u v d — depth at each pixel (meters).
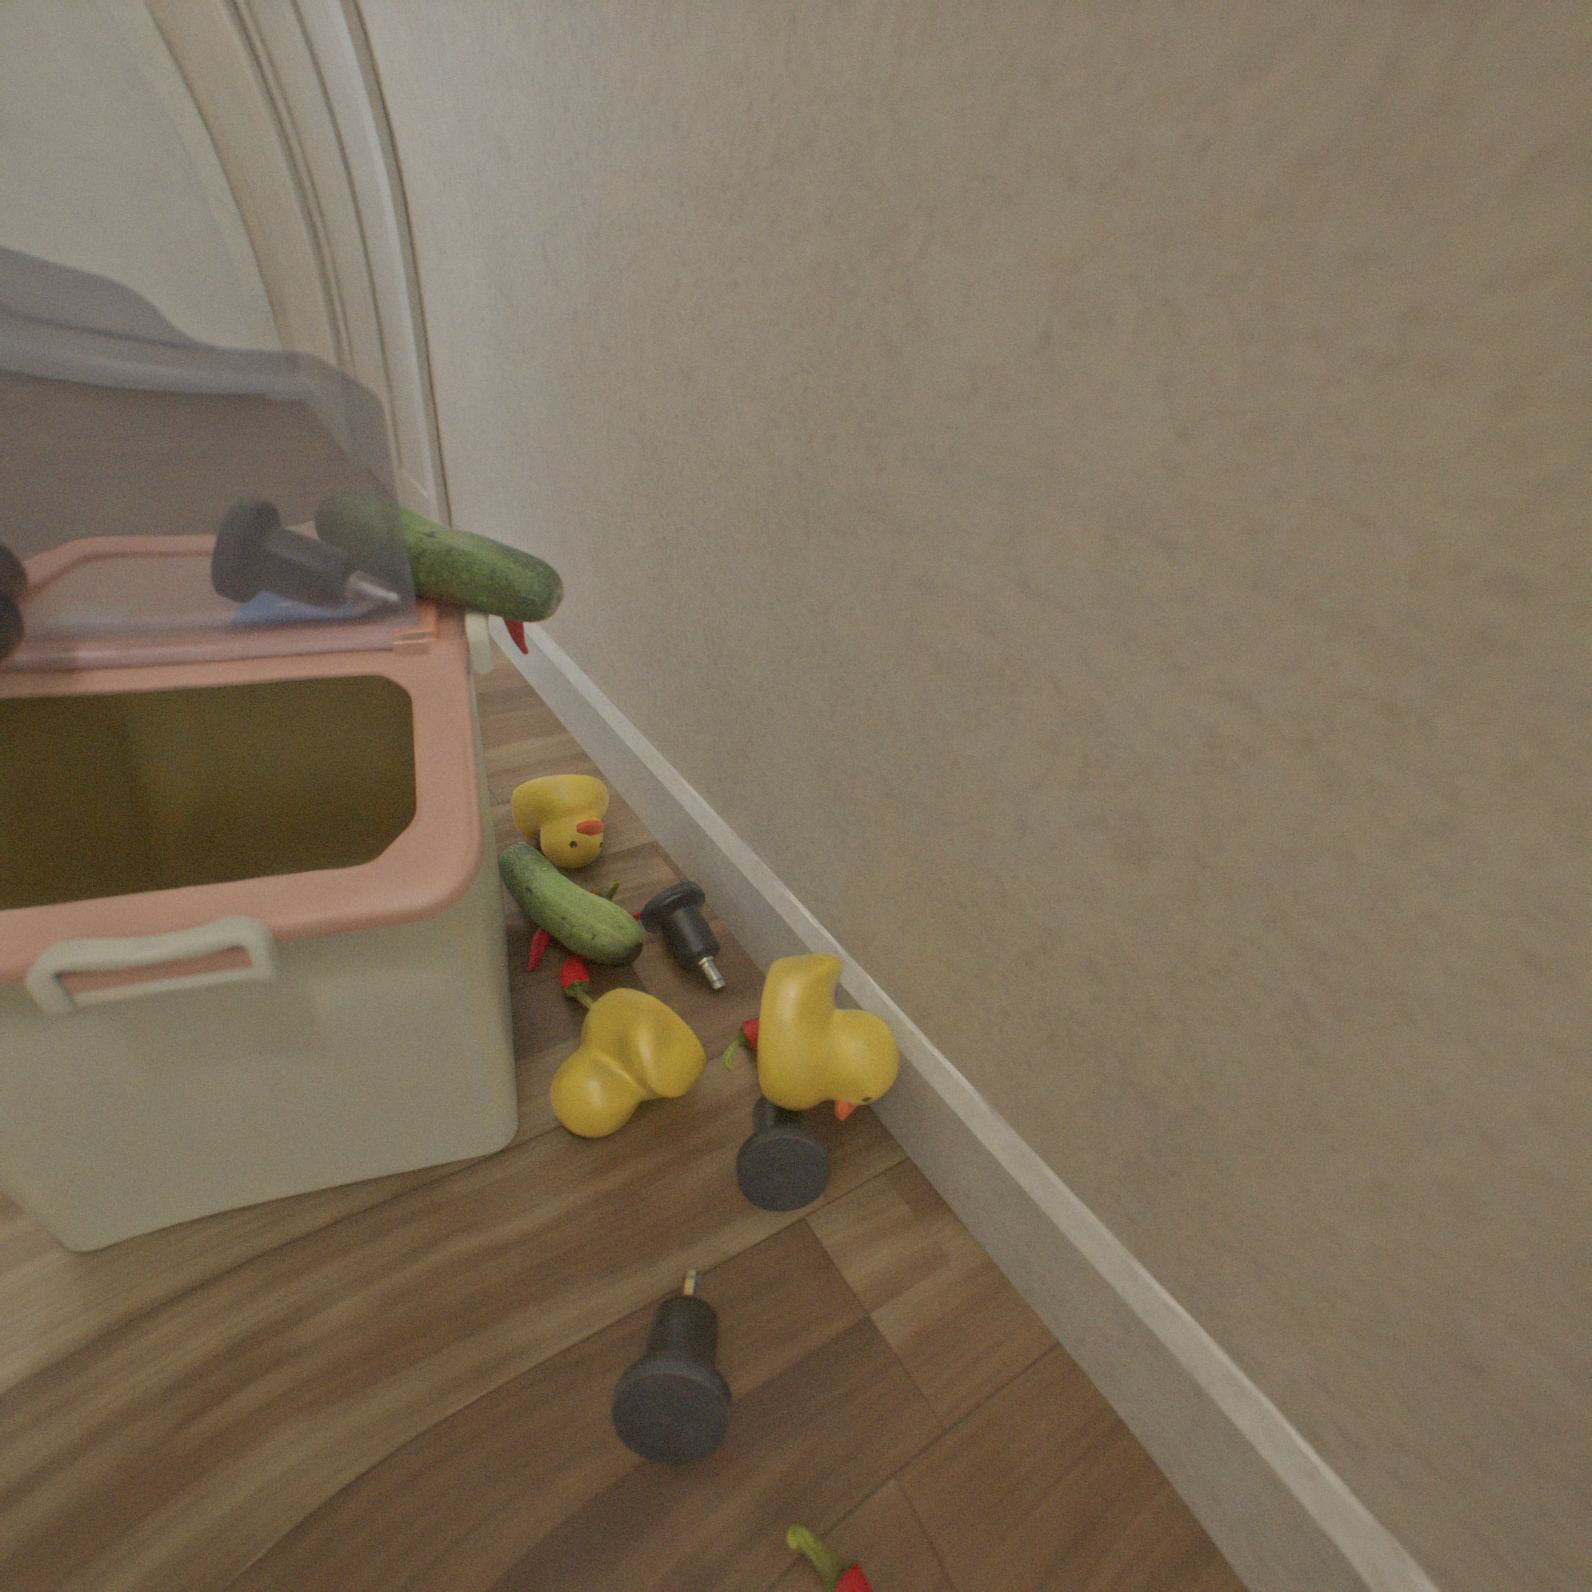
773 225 0.432
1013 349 0.325
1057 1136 0.417
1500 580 0.215
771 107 0.411
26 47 2.384
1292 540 0.254
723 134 0.450
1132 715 0.320
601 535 0.750
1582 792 0.213
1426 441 0.221
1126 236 0.275
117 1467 0.385
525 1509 0.366
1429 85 0.215
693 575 0.611
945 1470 0.385
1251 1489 0.351
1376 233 0.222
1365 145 0.223
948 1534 0.368
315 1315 0.424
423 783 0.384
